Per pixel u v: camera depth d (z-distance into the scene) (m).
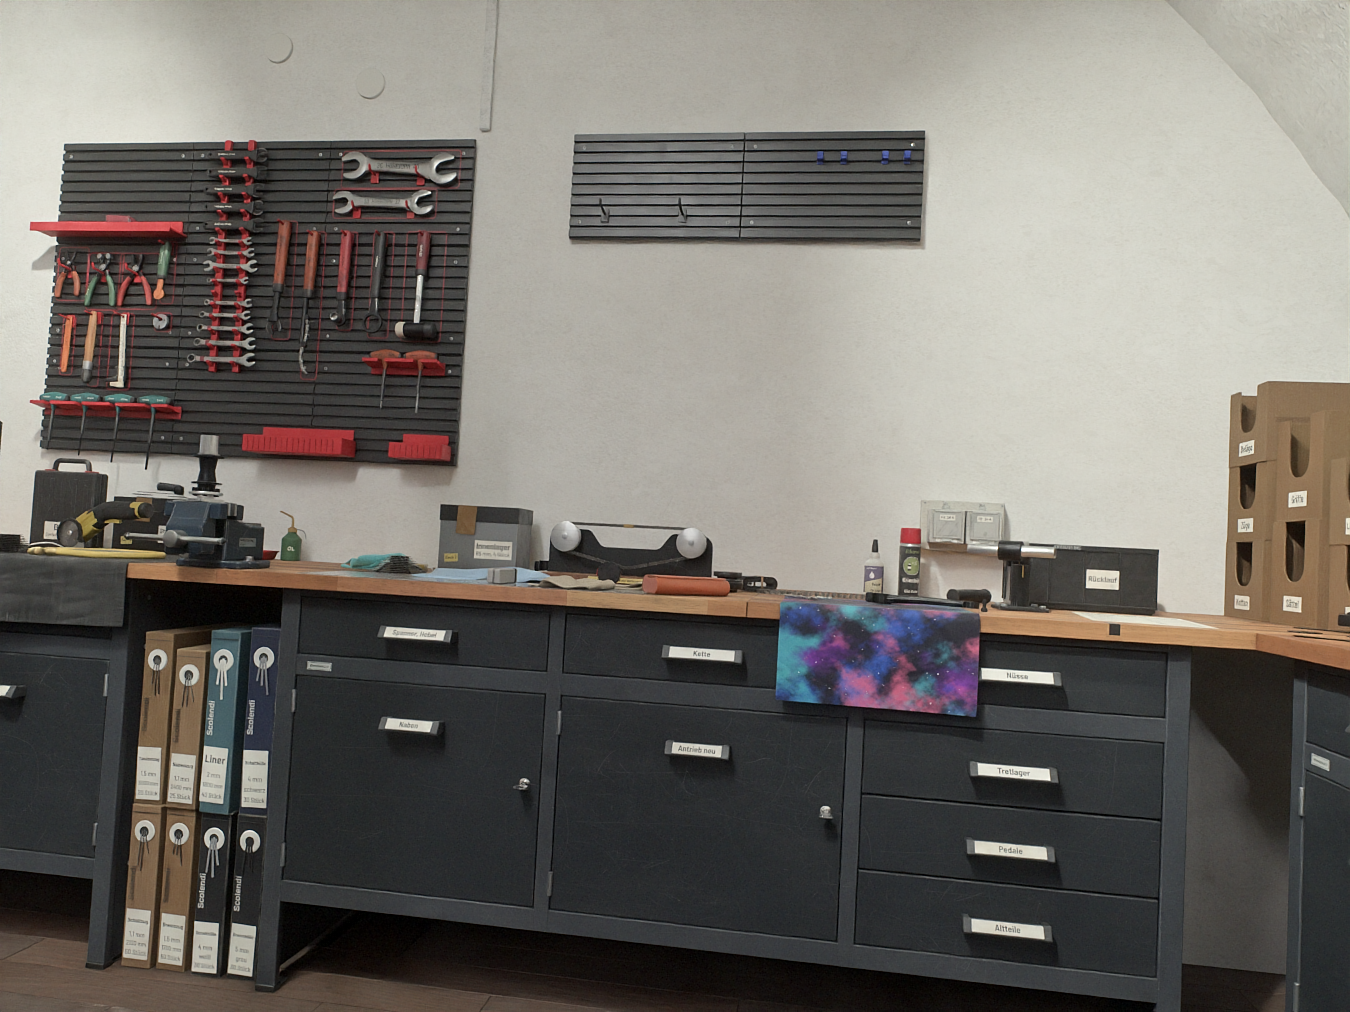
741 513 2.512
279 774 1.939
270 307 2.713
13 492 2.830
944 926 1.739
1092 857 1.708
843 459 2.480
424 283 2.640
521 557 2.441
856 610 1.754
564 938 2.256
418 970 2.051
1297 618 1.934
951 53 2.488
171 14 2.830
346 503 2.675
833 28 2.537
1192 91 2.395
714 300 2.548
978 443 2.432
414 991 1.956
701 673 1.825
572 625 1.867
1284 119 2.332
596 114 2.621
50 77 2.880
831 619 1.757
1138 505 2.366
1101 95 2.428
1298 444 2.059
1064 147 2.436
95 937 1.981
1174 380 2.369
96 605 1.976
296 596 1.952
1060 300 2.419
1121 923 1.695
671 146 2.555
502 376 2.626
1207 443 2.350
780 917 1.782
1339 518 1.816
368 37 2.731
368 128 2.719
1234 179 2.372
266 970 1.923
